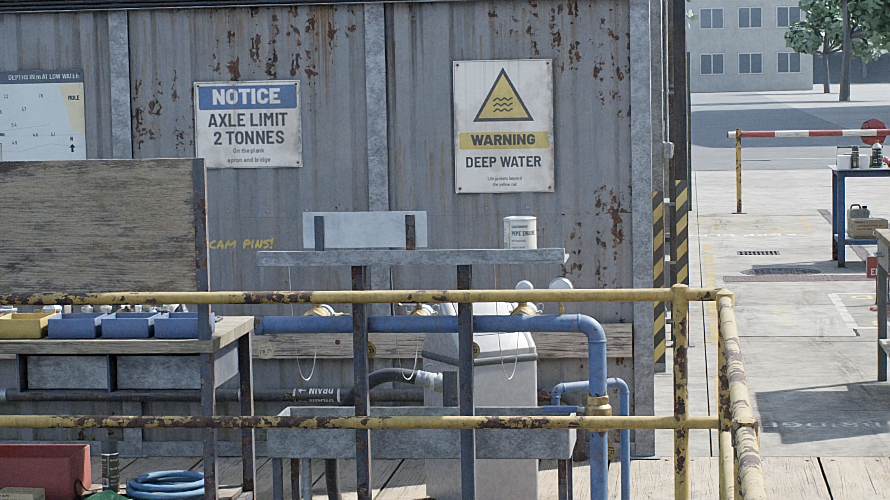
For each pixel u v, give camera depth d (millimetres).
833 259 17663
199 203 6615
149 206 6641
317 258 6588
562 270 8897
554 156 8864
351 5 8908
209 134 9029
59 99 9099
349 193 8980
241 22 8981
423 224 6547
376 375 7190
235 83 8992
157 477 7219
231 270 9083
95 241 6676
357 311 6635
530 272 8915
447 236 8945
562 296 6297
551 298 6304
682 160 12332
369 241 6574
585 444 8954
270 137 8996
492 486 7890
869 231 17057
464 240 8952
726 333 5223
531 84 8828
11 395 9175
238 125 9009
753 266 17304
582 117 8832
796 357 11882
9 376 9278
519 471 7942
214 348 6677
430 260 6542
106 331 6750
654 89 11222
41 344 6730
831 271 16749
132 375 6825
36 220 6694
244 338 7247
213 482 6711
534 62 8817
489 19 8829
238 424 6469
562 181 8856
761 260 17819
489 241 8924
